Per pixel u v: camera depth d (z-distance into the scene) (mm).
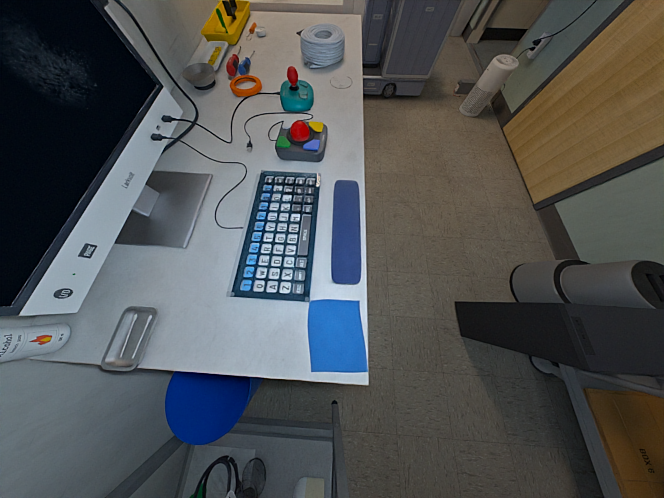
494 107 1606
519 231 1176
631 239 834
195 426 535
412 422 824
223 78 552
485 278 1064
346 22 681
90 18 241
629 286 665
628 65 867
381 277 1067
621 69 888
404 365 905
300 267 316
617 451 639
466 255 1116
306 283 317
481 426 818
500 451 788
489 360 912
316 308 310
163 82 505
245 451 628
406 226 1190
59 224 225
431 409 841
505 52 1959
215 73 561
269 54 601
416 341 944
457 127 1532
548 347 569
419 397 858
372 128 1528
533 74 1301
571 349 516
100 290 322
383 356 920
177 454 638
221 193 397
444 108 1622
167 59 513
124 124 287
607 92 930
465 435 807
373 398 857
